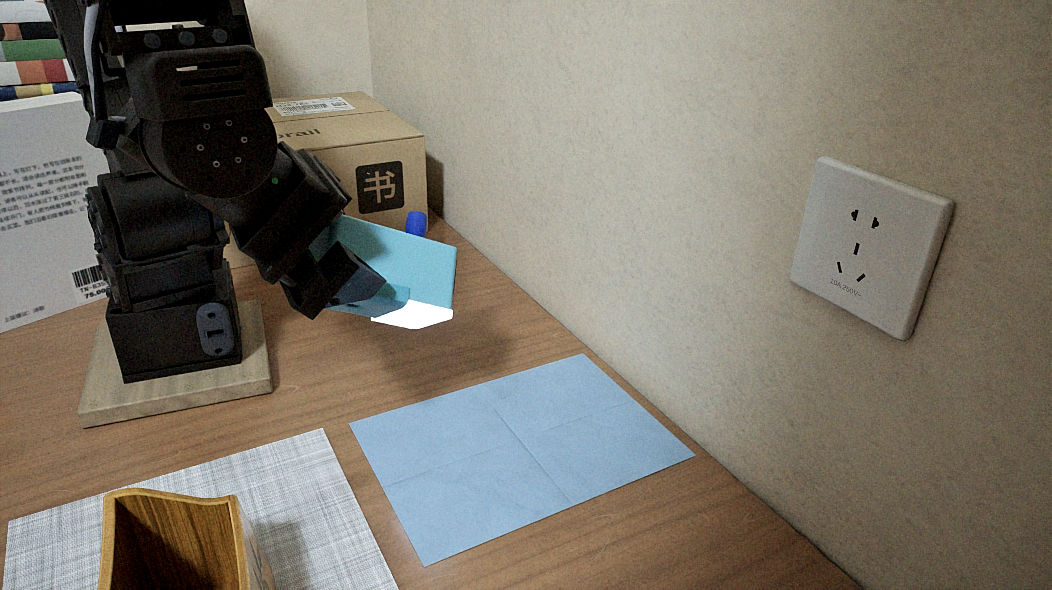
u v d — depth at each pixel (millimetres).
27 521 497
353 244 488
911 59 378
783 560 490
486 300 798
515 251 841
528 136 755
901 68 383
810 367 483
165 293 600
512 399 639
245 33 407
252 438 583
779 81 455
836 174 422
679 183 560
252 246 430
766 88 466
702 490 547
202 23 419
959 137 364
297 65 1107
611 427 608
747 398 544
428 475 551
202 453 566
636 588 466
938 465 414
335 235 482
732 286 533
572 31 644
